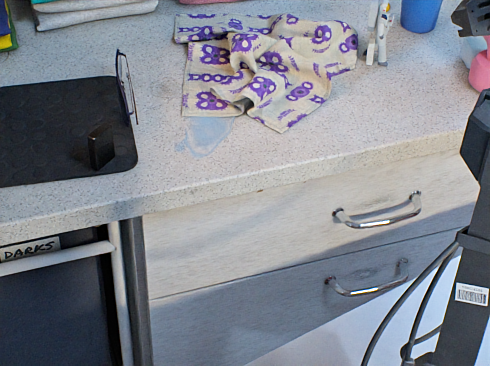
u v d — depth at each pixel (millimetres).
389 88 1399
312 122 1336
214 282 1416
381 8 1385
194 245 1349
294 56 1392
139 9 1527
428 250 1533
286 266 1445
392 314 855
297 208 1367
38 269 1379
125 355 1534
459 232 859
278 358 1168
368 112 1355
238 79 1383
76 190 1223
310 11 1557
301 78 1410
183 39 1468
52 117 1328
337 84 1405
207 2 1565
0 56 1447
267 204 1341
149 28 1512
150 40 1486
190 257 1363
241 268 1415
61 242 1358
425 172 1404
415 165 1387
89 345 1532
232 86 1374
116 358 2074
